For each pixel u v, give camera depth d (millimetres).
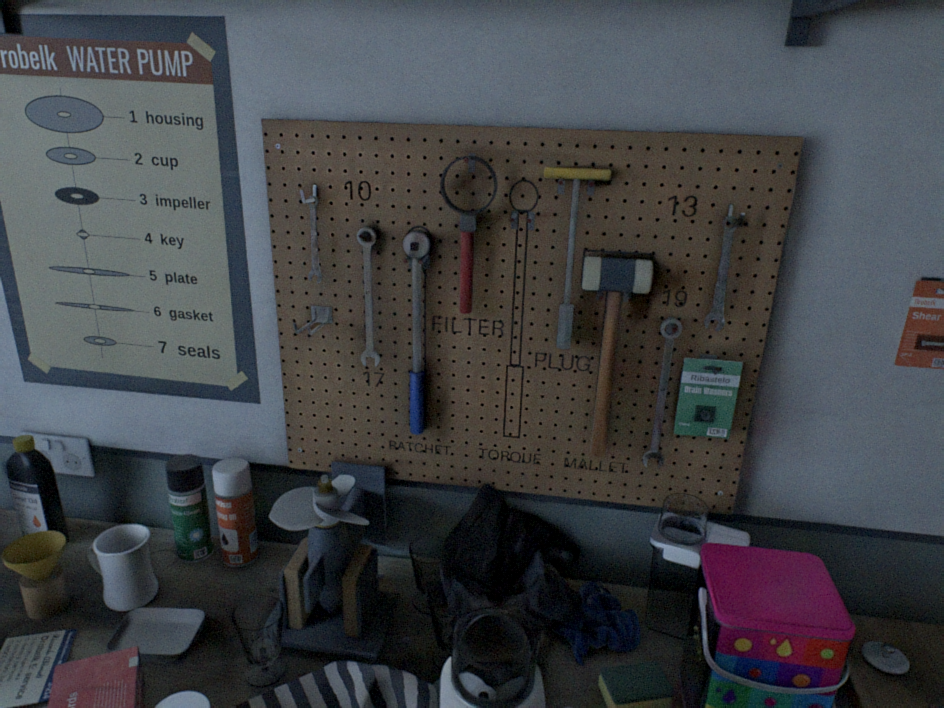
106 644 1123
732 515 1218
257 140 1115
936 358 1016
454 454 1237
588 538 1281
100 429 1372
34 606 1160
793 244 1042
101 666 993
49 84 1137
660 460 1157
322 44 1047
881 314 1057
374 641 1127
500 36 1004
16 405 1384
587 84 1009
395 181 1080
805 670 880
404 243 1085
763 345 1080
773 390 1126
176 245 1203
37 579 1160
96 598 1222
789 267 1054
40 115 1158
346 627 1129
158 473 1387
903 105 954
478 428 1211
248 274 1201
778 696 902
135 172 1167
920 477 1139
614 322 1061
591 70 1001
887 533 1183
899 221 1007
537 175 1043
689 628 1045
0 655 1093
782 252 1048
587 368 1139
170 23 1072
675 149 999
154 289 1240
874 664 1115
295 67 1066
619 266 1022
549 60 1005
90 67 1116
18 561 1164
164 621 1167
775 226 1015
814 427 1138
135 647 1028
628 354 1120
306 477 1333
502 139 1033
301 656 1109
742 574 948
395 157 1067
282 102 1088
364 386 1217
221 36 1066
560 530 1285
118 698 942
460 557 1186
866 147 980
